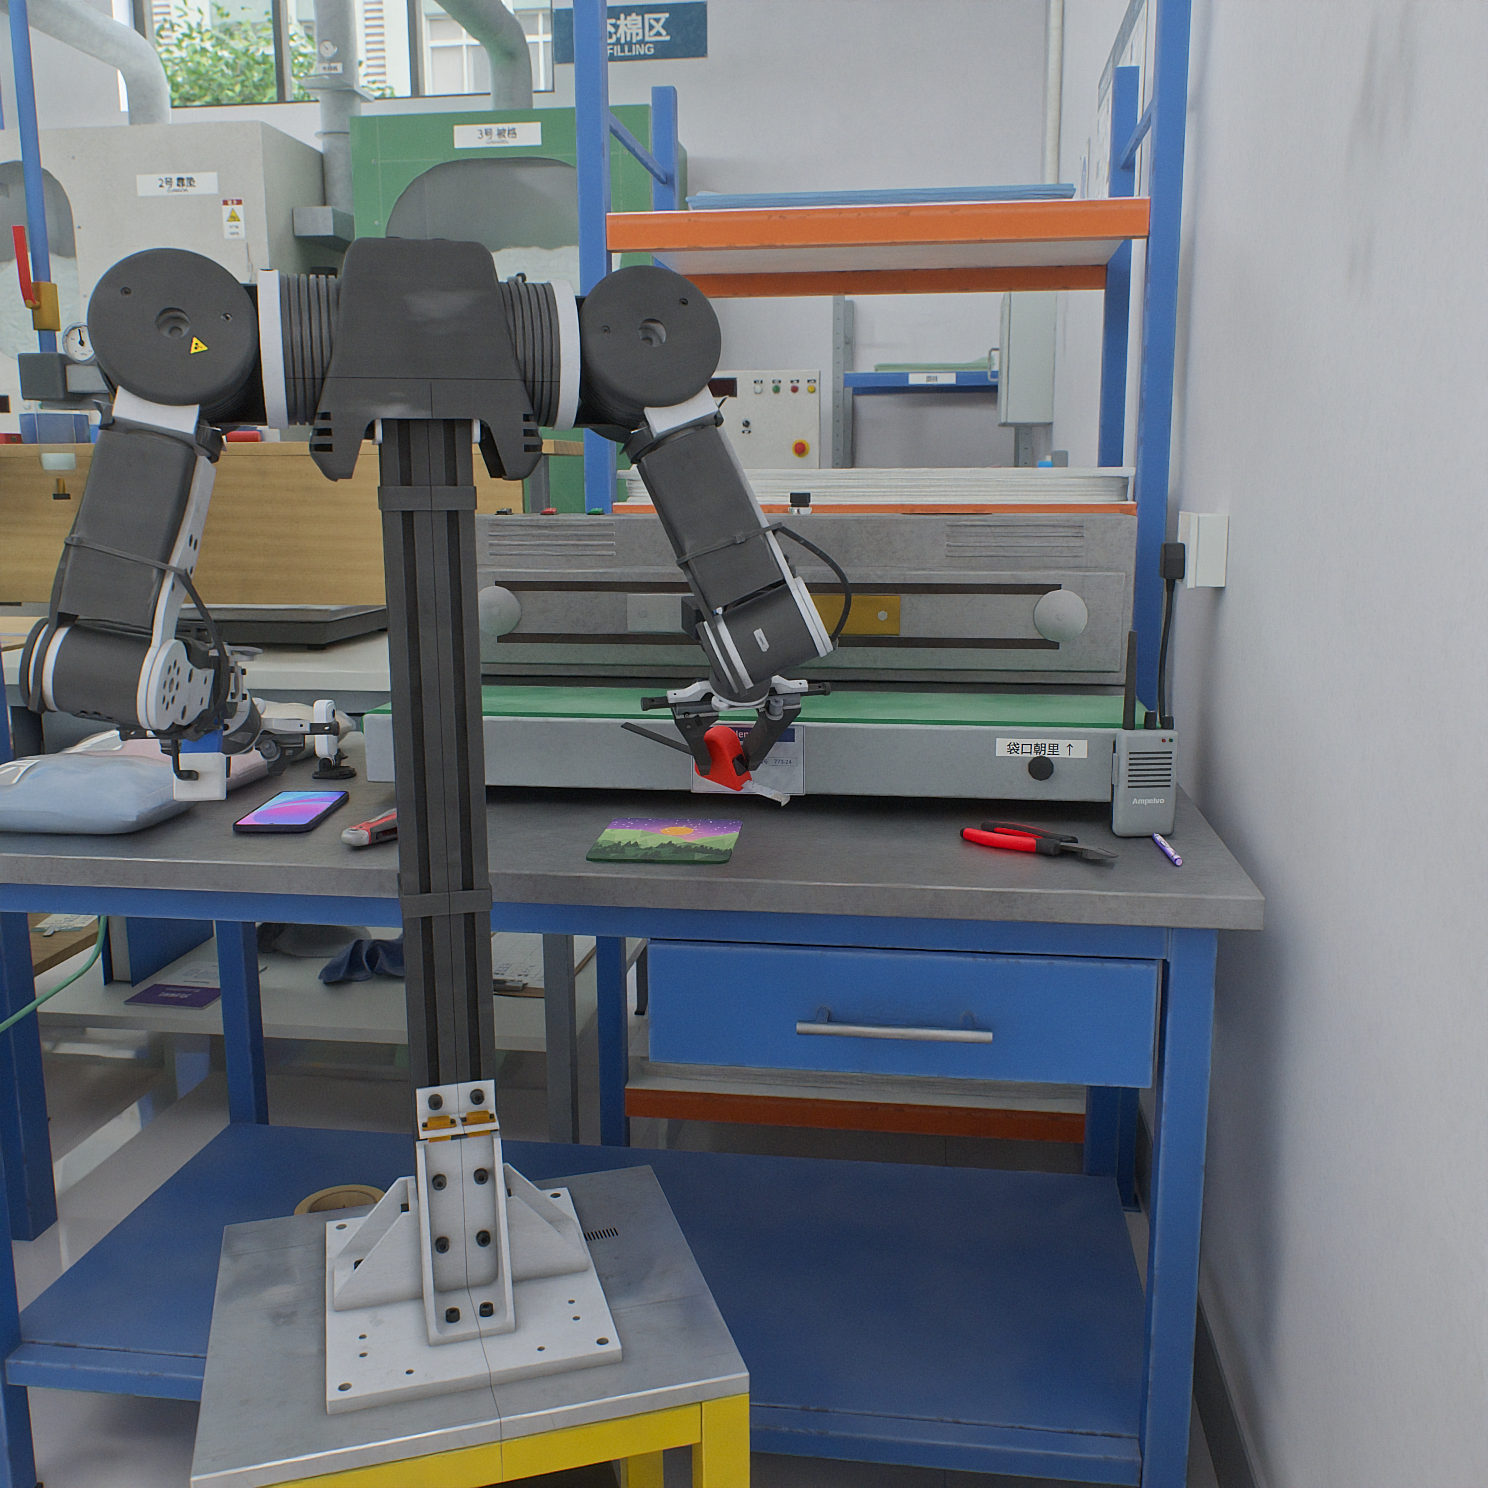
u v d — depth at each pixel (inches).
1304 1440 47.46
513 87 196.64
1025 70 204.20
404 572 38.18
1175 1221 49.71
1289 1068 50.50
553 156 185.62
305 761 68.97
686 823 55.74
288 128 220.30
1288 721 51.69
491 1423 36.62
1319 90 49.13
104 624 37.23
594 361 37.53
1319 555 47.87
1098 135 122.86
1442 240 36.49
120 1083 101.33
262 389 38.56
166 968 102.09
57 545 84.86
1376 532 41.58
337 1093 99.53
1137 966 47.88
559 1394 37.68
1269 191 56.58
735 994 50.05
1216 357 67.10
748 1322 60.35
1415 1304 36.87
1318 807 47.34
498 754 59.25
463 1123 40.09
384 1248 40.90
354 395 35.80
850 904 48.07
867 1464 61.91
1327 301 47.52
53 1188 82.11
